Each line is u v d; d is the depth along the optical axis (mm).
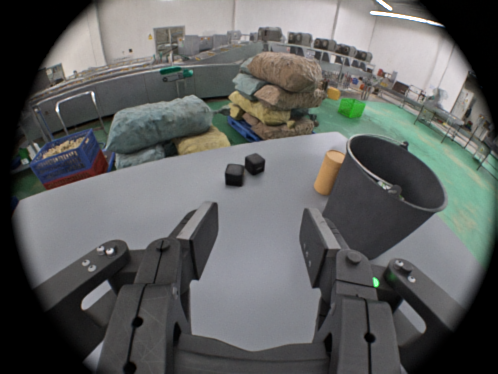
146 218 515
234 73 3621
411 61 7678
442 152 3356
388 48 8664
